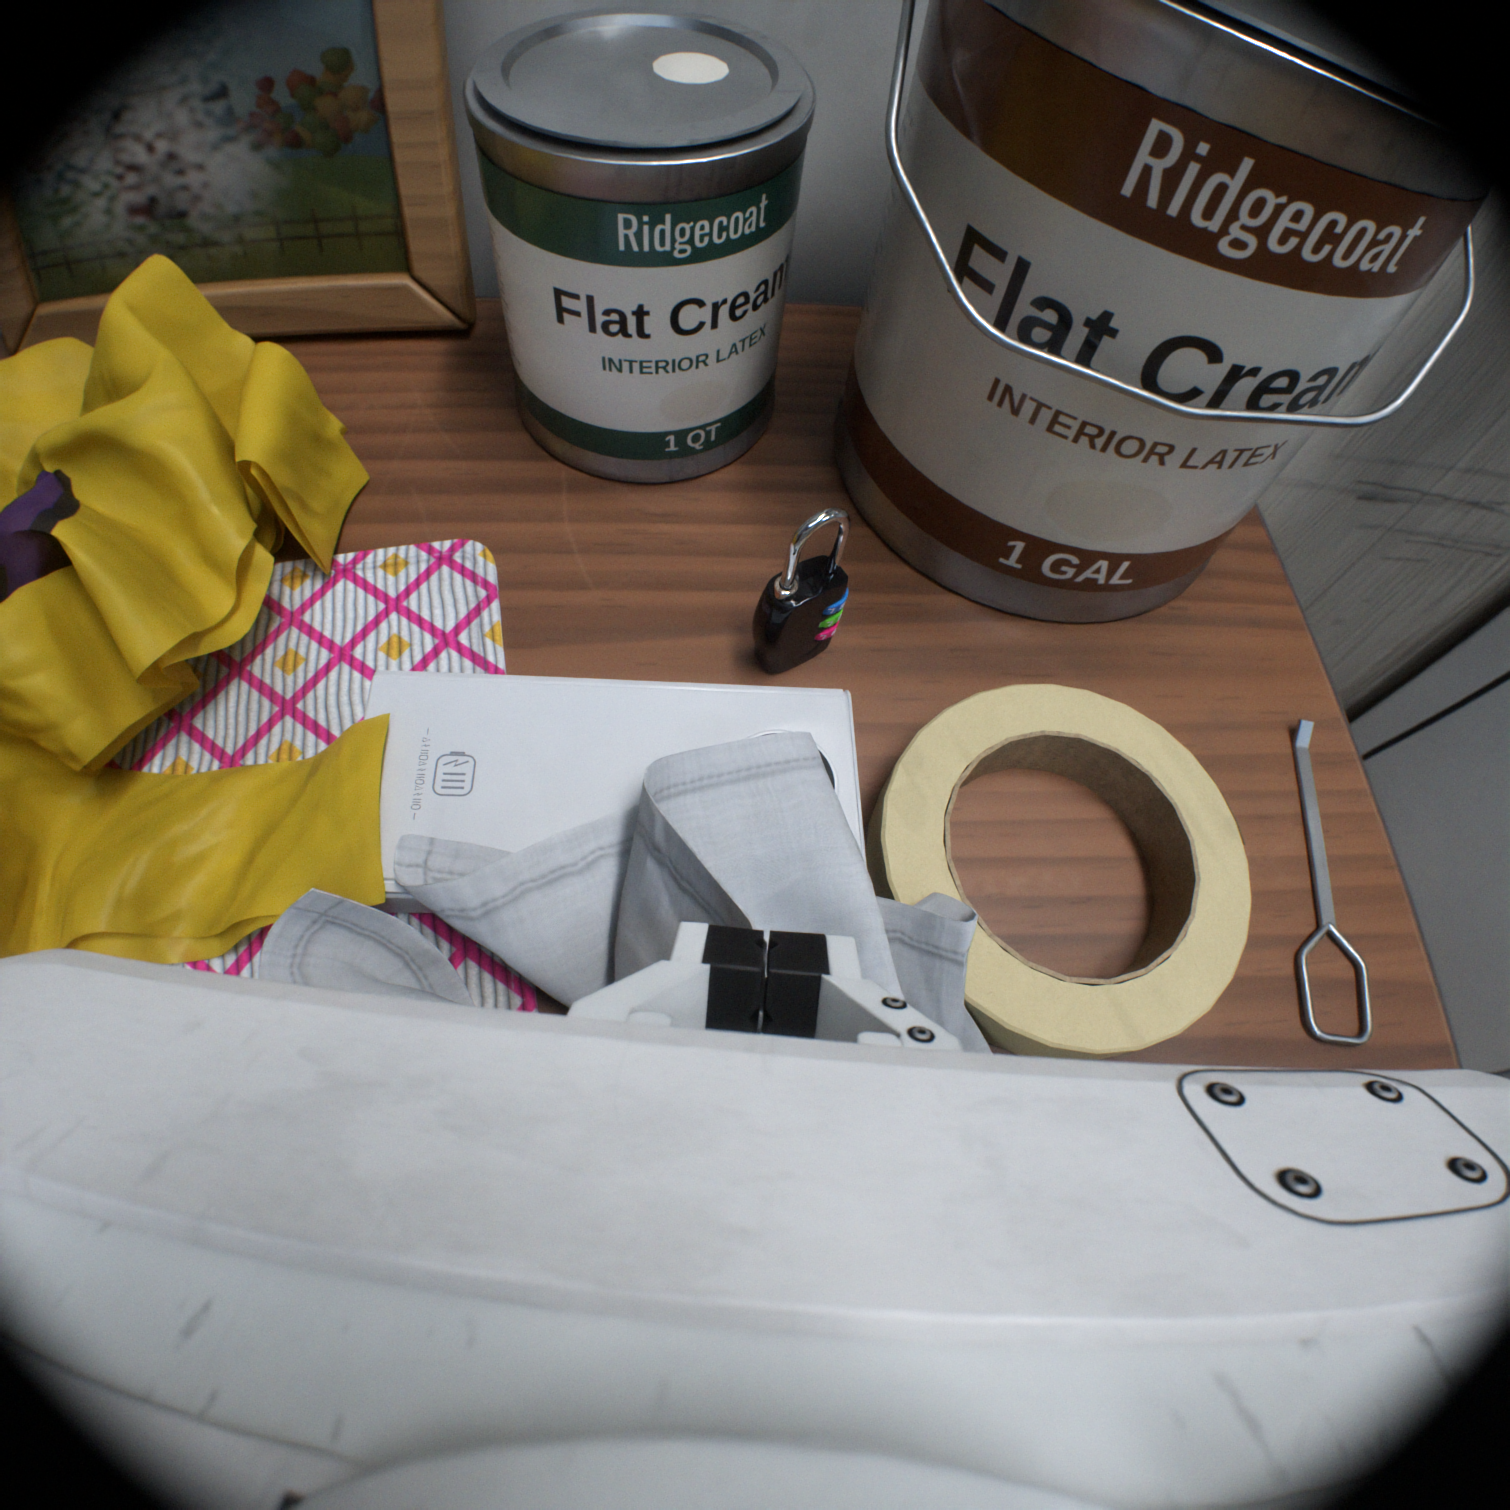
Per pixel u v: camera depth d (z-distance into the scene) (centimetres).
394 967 22.3
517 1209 6.4
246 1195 6.1
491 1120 7.4
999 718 25.5
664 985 11.6
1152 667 29.9
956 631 29.8
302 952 20.6
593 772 23.5
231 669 26.4
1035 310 20.8
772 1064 8.6
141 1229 5.8
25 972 8.6
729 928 13.8
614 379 27.3
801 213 35.8
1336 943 25.7
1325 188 15.5
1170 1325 5.6
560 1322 5.7
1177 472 23.4
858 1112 7.9
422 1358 5.2
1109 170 17.1
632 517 30.9
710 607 29.4
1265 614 31.5
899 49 19.5
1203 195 16.5
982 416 24.3
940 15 18.7
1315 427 23.9
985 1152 7.5
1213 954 22.7
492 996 22.6
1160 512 25.0
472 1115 7.4
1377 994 25.0
